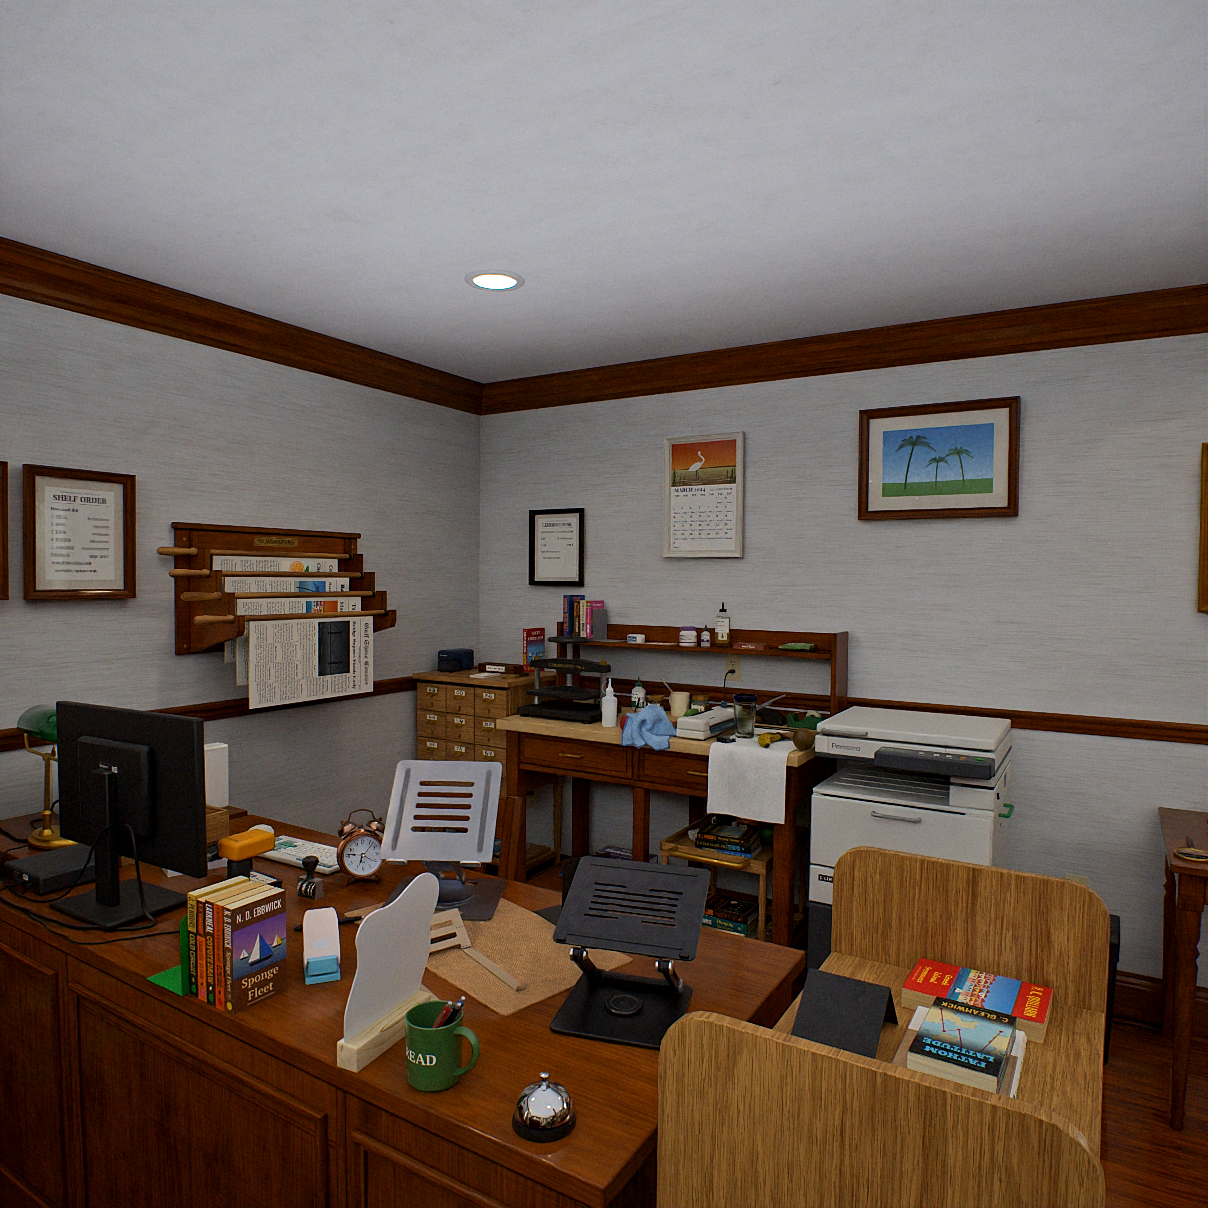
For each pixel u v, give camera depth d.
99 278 2.547
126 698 2.736
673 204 2.100
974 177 1.926
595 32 1.426
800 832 3.244
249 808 3.145
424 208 2.133
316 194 2.052
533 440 4.064
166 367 2.822
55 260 2.425
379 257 2.466
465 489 4.152
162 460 2.821
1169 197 1.996
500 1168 1.055
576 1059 1.242
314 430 3.360
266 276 2.623
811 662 3.370
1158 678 2.749
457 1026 1.169
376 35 1.435
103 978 1.554
